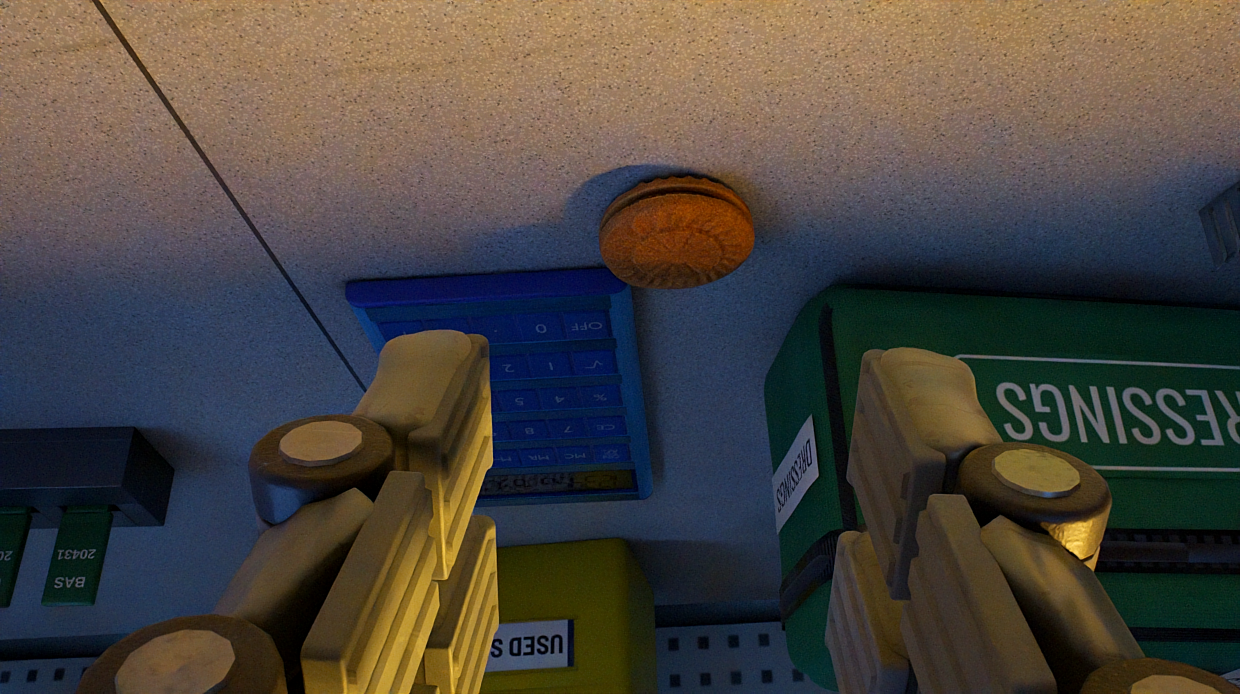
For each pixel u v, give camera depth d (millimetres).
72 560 422
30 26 246
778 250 331
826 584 296
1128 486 307
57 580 418
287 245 323
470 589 138
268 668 81
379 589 94
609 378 380
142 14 244
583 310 340
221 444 445
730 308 360
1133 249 335
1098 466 308
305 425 114
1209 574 297
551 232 320
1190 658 297
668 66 262
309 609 95
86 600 415
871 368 134
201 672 80
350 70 260
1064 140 289
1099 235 328
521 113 275
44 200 302
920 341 322
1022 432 310
